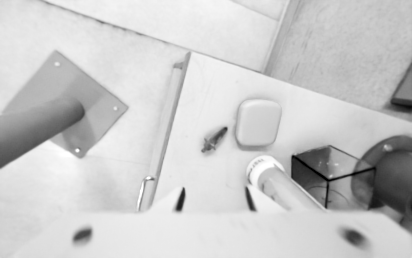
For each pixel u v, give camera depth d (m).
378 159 0.347
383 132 0.339
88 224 0.069
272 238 0.058
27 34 0.903
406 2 0.536
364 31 0.633
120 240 0.061
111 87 1.048
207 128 0.267
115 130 1.126
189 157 0.275
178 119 0.254
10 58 0.918
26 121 0.644
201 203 0.305
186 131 0.262
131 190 1.271
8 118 0.606
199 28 1.048
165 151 0.265
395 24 0.551
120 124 1.121
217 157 0.285
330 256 0.051
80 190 1.197
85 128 1.075
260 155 0.300
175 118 0.253
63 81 0.981
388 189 0.323
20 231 1.199
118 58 1.011
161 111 1.148
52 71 0.958
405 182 0.304
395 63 0.529
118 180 1.229
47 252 0.058
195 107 0.254
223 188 0.305
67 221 0.072
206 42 1.079
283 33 1.082
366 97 0.579
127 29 0.981
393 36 0.549
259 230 0.061
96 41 0.967
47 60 0.940
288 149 0.308
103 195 1.240
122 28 0.971
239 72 0.251
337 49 0.715
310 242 0.056
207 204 0.309
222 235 0.060
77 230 0.064
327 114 0.302
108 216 0.073
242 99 0.264
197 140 0.269
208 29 1.059
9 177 1.086
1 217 1.147
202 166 0.284
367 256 0.051
